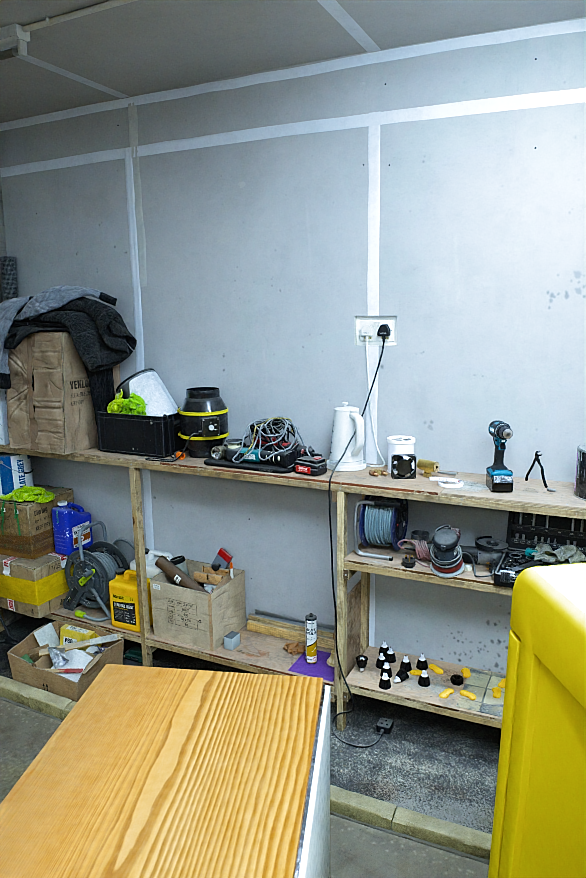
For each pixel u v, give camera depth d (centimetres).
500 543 245.5
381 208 255.3
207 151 282.9
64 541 334.1
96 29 220.8
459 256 246.1
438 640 278.6
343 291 268.3
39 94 287.5
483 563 244.7
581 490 221.3
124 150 300.8
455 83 235.1
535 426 245.6
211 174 284.1
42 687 294.6
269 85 265.4
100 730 152.2
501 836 125.0
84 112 306.6
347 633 273.5
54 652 298.7
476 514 261.5
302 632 301.1
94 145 307.7
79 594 329.3
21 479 335.1
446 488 237.8
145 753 144.2
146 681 172.7
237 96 272.2
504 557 242.7
